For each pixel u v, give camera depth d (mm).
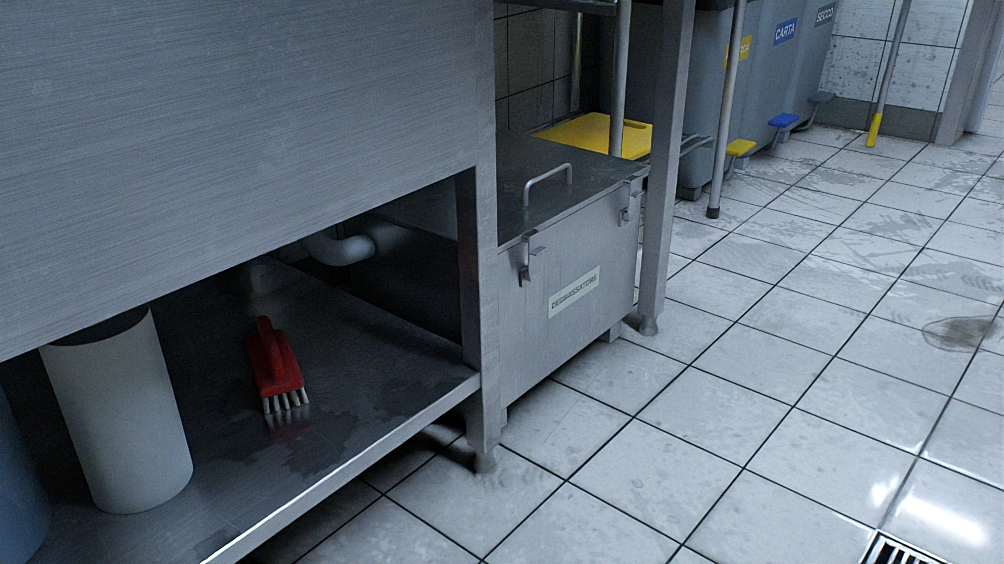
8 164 559
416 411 1046
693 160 2111
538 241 1153
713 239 1952
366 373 1125
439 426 1328
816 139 2608
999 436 1290
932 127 2534
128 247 646
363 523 1139
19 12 537
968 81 2419
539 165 1400
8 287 584
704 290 1727
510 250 1143
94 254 626
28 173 571
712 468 1229
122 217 634
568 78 2220
